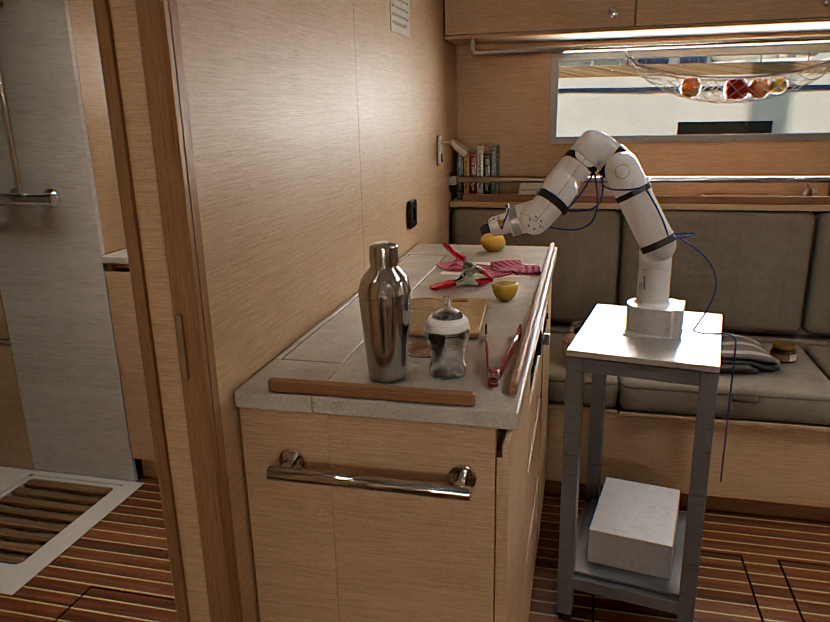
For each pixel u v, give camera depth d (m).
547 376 2.232
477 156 2.793
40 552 2.253
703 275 2.639
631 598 1.811
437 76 2.500
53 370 2.624
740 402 2.208
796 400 2.169
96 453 2.686
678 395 2.249
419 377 1.153
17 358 2.649
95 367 2.574
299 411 1.097
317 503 1.151
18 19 2.264
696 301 2.671
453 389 1.101
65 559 2.219
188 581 1.171
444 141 2.541
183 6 0.939
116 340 2.519
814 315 2.588
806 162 2.697
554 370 2.396
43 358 2.620
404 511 1.116
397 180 2.036
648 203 1.617
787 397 2.174
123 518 2.438
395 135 1.994
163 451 1.101
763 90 2.365
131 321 2.482
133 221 1.000
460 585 1.130
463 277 1.752
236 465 1.145
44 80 2.302
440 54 2.533
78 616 1.965
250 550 1.209
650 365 1.636
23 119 2.360
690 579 1.730
